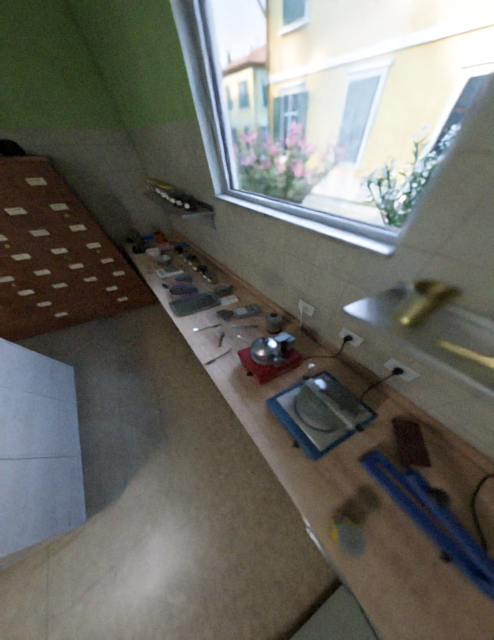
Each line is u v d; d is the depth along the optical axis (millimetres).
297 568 1044
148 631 912
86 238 1837
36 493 998
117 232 2238
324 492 655
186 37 706
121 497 1256
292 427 692
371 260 606
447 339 440
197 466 1374
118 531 1146
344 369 1007
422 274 515
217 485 1298
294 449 746
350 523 535
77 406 1690
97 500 1246
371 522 603
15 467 990
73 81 1426
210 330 1219
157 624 925
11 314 2014
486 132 320
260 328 1230
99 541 1118
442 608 491
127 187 1992
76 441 1395
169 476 1334
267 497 1253
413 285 434
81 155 1699
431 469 699
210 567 1048
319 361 1044
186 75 778
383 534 584
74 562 1062
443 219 421
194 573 1034
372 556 553
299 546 1101
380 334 474
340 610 832
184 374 1919
